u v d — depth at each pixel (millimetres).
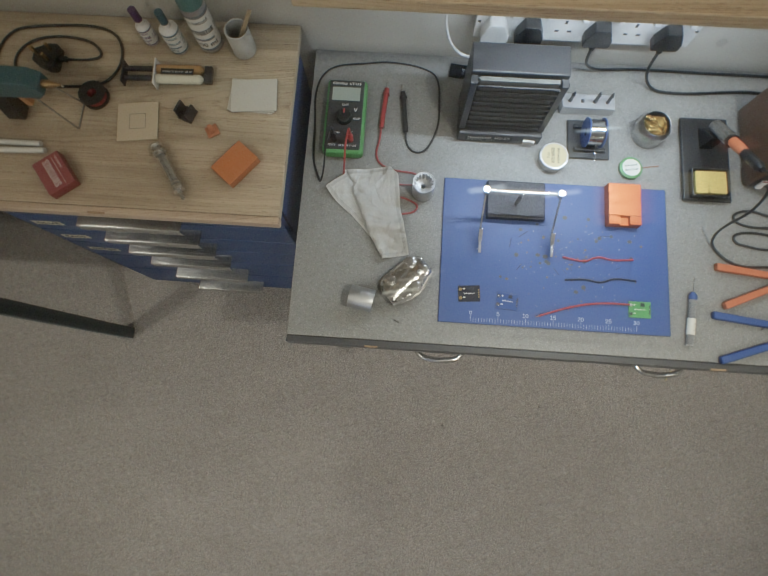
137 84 967
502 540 1589
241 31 917
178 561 1592
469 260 959
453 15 933
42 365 1716
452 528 1598
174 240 1071
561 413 1660
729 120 1010
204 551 1596
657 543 1581
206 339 1725
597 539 1586
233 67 971
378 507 1613
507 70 828
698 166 980
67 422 1679
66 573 1590
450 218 975
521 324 934
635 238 962
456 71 1034
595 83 1030
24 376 1710
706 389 1668
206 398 1687
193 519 1615
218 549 1597
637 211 953
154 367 1709
